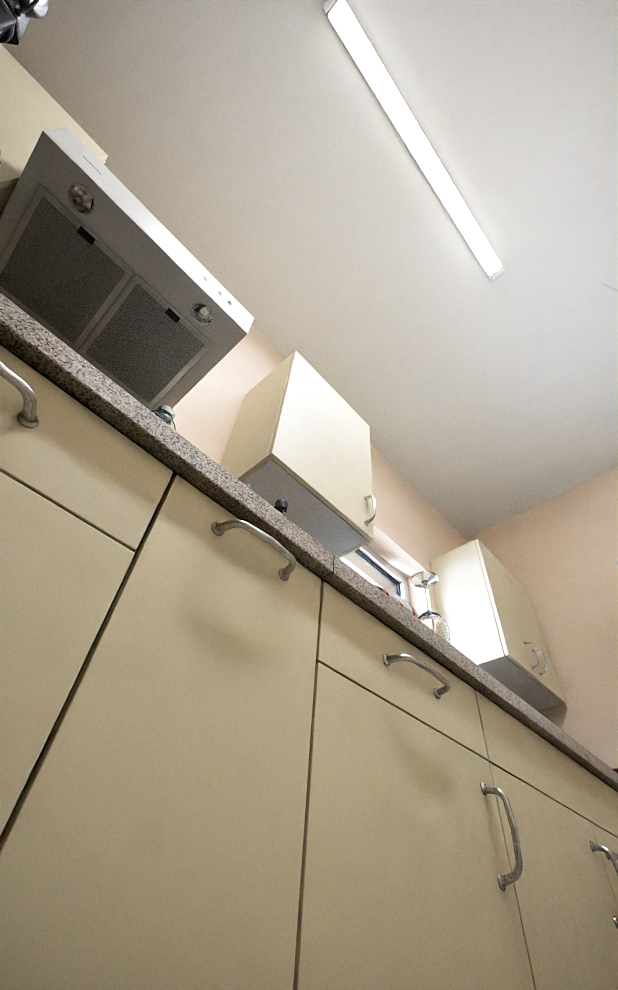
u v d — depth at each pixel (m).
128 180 2.007
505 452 2.870
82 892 0.325
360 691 0.676
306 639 0.642
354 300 2.298
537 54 1.669
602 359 2.425
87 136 1.391
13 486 0.430
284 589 0.659
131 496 0.532
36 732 0.350
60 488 0.467
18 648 0.368
